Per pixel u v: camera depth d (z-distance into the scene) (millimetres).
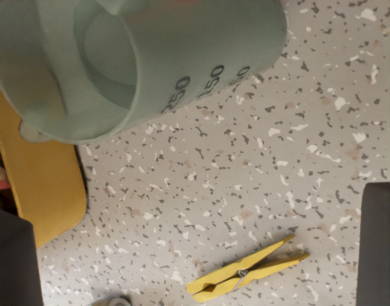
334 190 356
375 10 314
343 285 371
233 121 375
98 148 432
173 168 407
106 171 435
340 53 331
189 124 391
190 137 393
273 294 398
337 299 376
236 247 401
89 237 463
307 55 340
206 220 406
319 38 334
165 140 403
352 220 356
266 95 359
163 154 407
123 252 451
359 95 333
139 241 440
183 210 413
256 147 373
